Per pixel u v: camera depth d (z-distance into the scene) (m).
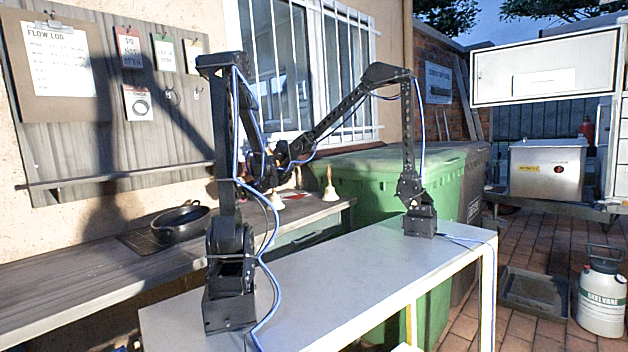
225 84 0.550
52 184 0.811
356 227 1.404
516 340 1.463
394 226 0.995
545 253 2.354
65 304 0.586
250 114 0.746
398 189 0.903
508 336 1.494
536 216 3.223
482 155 1.743
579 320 1.521
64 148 0.906
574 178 1.817
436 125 3.365
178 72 1.151
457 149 1.546
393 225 1.006
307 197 1.378
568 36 1.428
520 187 2.024
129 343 1.085
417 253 0.776
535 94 1.524
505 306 1.720
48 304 0.591
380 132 2.399
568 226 2.876
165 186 1.154
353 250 0.825
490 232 0.882
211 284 0.519
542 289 1.781
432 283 0.684
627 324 1.518
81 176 0.940
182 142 1.177
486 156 1.889
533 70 1.511
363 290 0.619
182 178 1.184
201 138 1.235
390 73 0.859
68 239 0.938
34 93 0.825
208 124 1.256
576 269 2.081
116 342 1.054
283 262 0.781
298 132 1.659
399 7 2.538
